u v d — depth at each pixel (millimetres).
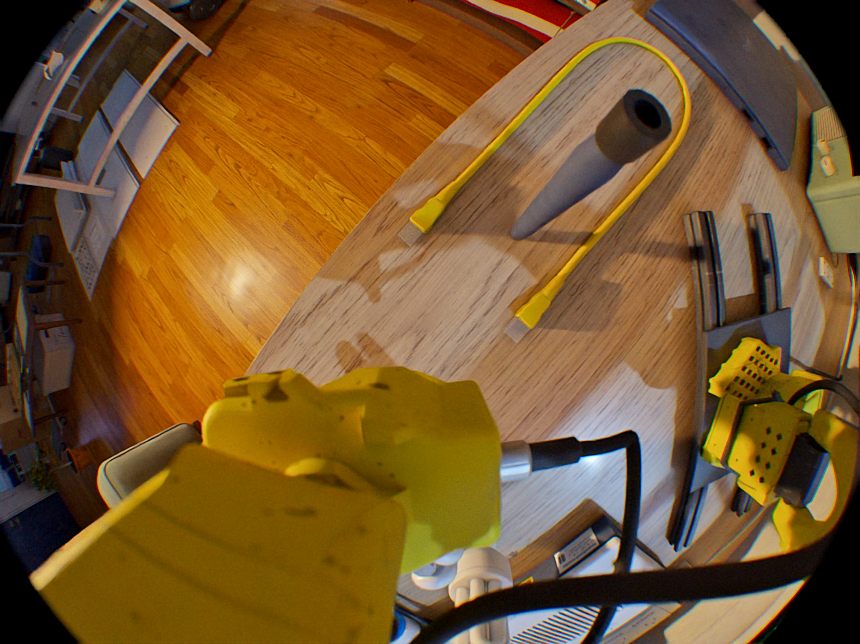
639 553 190
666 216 194
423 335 222
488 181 207
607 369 211
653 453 212
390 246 218
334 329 228
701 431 181
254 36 935
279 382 59
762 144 162
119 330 1145
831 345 166
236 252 1030
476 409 68
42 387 1012
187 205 1037
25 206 1299
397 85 915
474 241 212
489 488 60
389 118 931
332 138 956
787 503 65
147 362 1134
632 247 200
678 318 200
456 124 204
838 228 115
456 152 207
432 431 60
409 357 224
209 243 1039
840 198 90
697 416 199
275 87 954
